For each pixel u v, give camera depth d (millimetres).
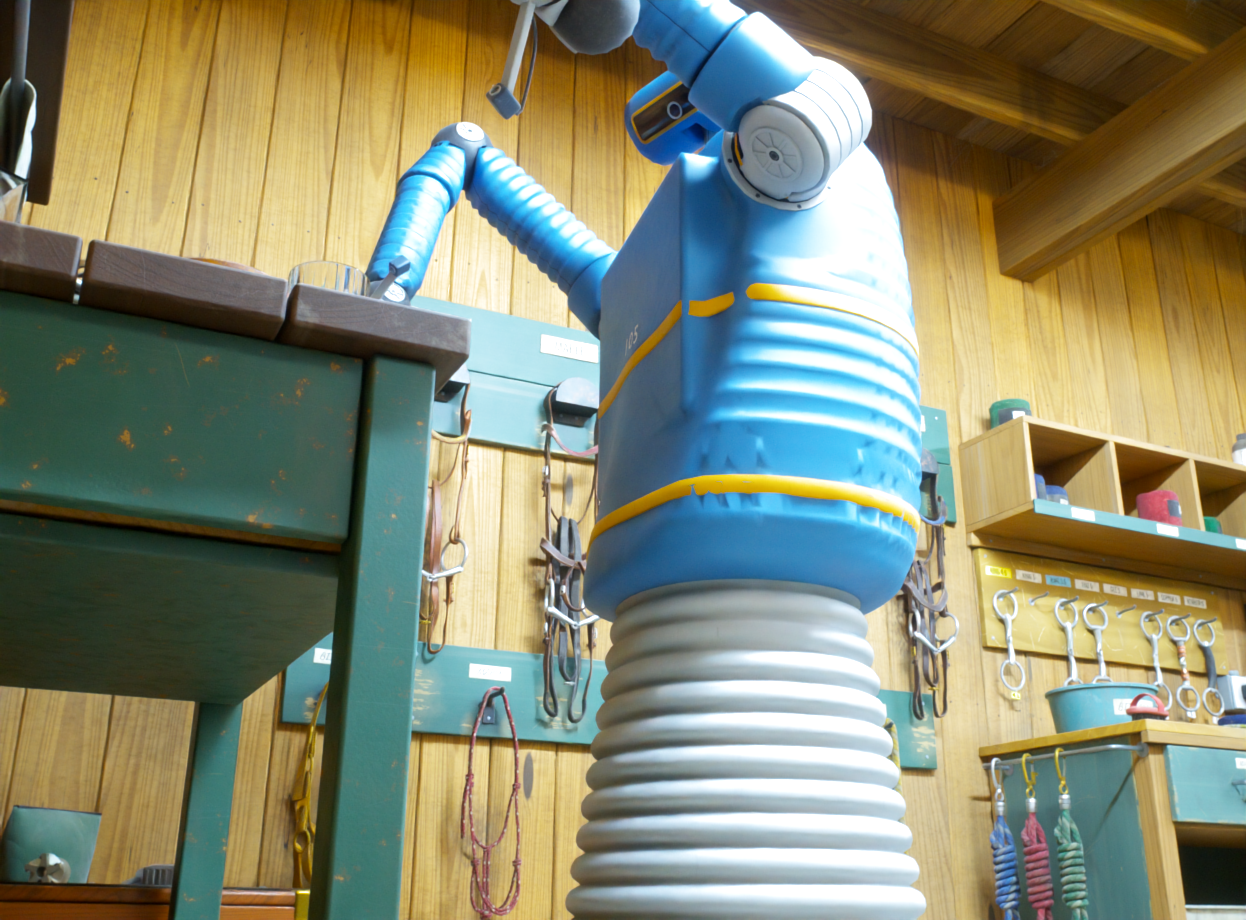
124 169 2470
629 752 1356
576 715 2499
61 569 814
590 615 2539
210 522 775
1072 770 2694
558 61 3043
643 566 1388
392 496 814
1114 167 3164
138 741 2152
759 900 1218
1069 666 3147
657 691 1354
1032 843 2633
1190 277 3885
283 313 805
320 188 2648
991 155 3647
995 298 3458
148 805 2128
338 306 823
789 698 1321
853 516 1369
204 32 2644
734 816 1260
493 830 2373
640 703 1363
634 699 1371
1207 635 3376
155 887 1411
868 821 1297
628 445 1508
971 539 3109
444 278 2710
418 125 2806
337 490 812
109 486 750
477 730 2400
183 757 2176
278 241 2566
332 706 779
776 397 1370
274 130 2643
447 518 2535
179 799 2152
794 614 1377
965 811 2865
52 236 755
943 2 3076
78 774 2095
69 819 1791
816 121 1366
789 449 1356
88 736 2120
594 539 1509
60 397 754
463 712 2399
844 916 1240
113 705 2155
